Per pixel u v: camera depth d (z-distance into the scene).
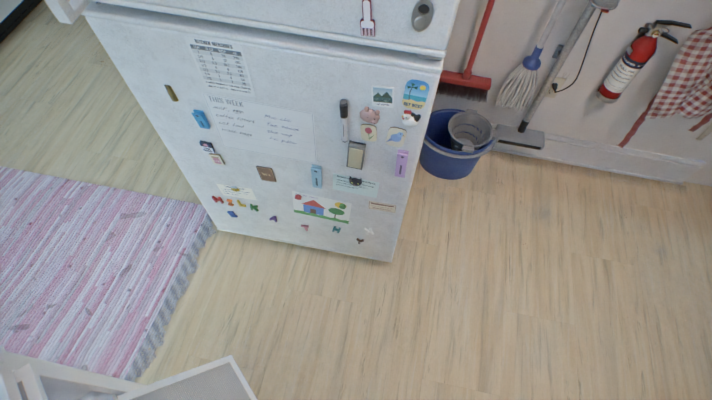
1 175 1.933
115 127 2.111
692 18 1.400
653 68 1.589
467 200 1.985
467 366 1.607
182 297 1.692
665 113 1.584
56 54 2.351
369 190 1.232
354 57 0.809
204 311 1.668
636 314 1.740
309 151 1.113
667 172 2.041
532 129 1.995
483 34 1.532
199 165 1.292
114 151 2.037
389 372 1.584
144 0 0.785
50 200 1.879
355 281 1.759
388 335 1.653
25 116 2.121
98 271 1.724
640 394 1.583
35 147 2.028
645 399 1.575
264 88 0.934
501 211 1.962
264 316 1.669
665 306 1.763
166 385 0.919
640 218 1.976
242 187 1.365
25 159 1.991
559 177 2.076
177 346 1.597
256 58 0.860
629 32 1.485
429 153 1.924
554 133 1.989
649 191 2.057
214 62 0.890
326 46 0.813
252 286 1.728
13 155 2.000
